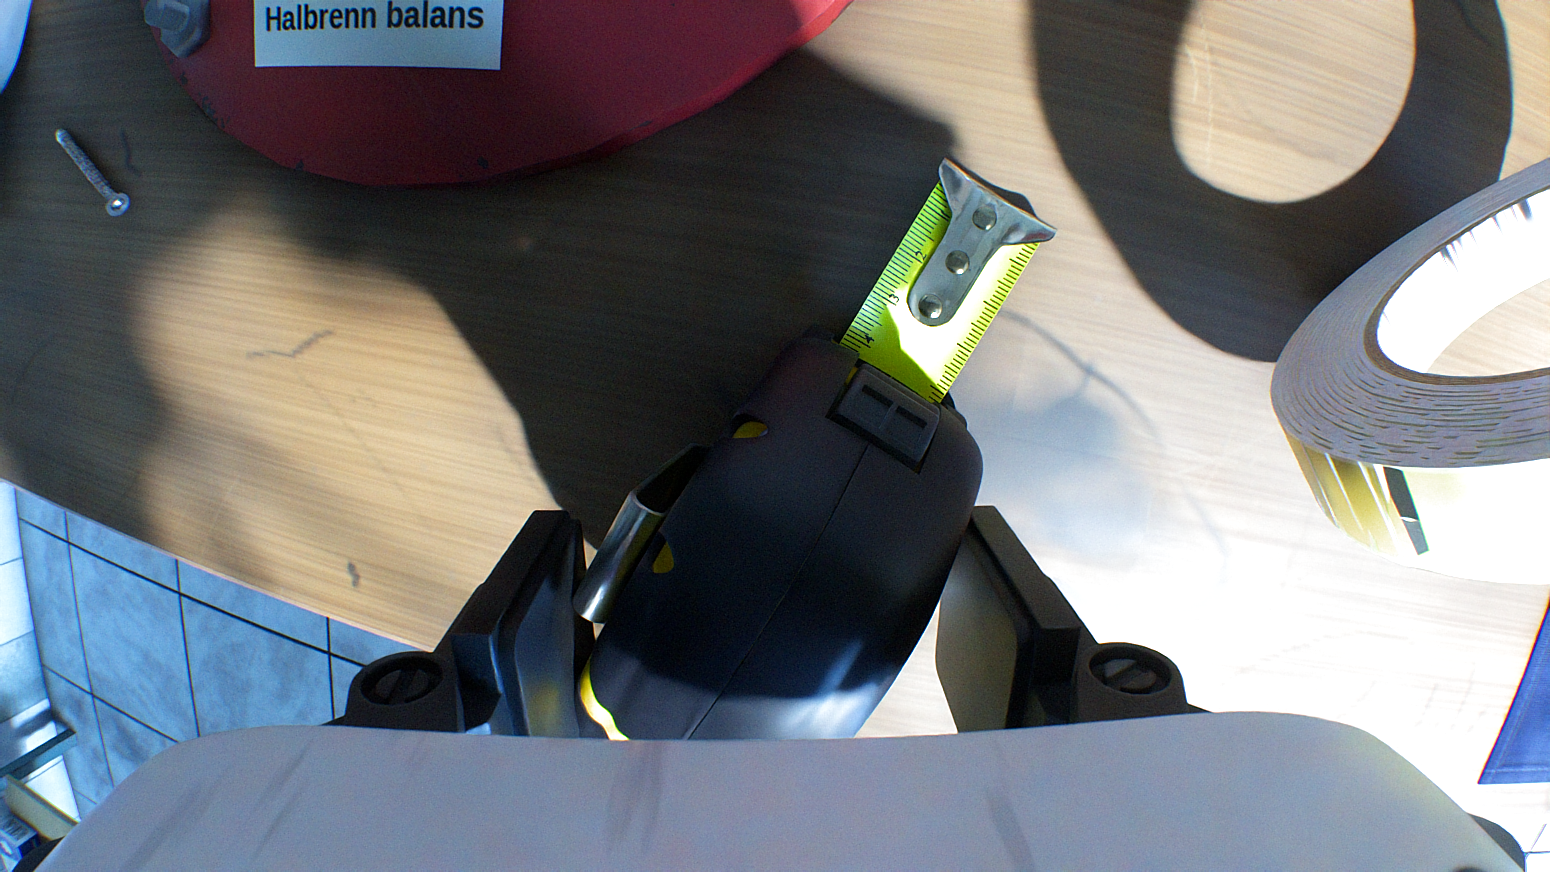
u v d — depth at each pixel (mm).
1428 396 86
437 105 147
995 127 149
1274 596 160
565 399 171
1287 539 157
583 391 170
